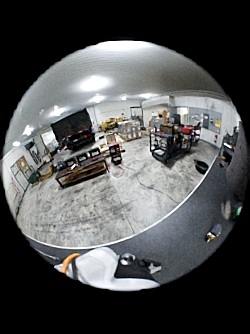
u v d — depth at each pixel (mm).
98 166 2157
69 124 3177
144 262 72
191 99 2398
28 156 2584
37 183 2095
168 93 6606
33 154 3112
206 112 1984
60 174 1598
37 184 2109
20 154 1669
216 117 1513
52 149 5734
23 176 1852
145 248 134
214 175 256
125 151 3005
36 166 3459
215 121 1702
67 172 1611
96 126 11802
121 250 138
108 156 2902
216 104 1044
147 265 60
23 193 1489
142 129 5685
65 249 107
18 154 1453
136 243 153
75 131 3545
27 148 2339
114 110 11425
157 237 155
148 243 146
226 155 1157
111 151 2039
